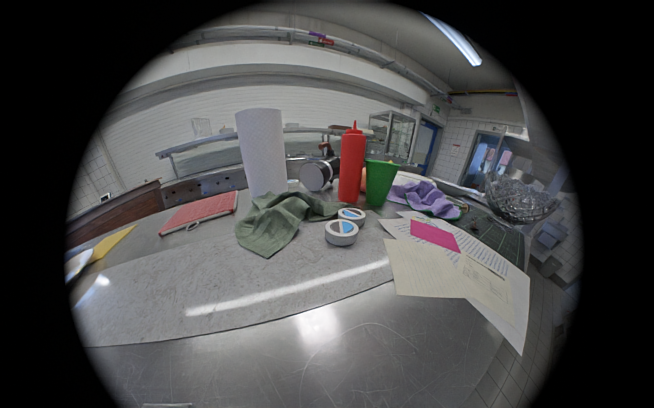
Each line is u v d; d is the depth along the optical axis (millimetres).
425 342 94
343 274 153
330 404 65
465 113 1724
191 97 941
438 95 1550
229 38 559
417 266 162
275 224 205
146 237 216
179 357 73
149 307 98
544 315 660
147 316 90
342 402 66
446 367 75
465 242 215
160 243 197
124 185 1084
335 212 270
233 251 180
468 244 210
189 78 725
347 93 1582
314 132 1721
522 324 82
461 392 58
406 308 121
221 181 1269
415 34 672
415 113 1961
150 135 956
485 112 1363
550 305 714
